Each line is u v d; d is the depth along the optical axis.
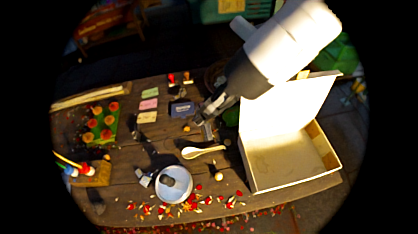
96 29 2.329
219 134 0.595
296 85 0.379
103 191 0.489
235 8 2.489
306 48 0.140
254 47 0.164
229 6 2.447
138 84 0.831
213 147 0.540
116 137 0.627
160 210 0.445
